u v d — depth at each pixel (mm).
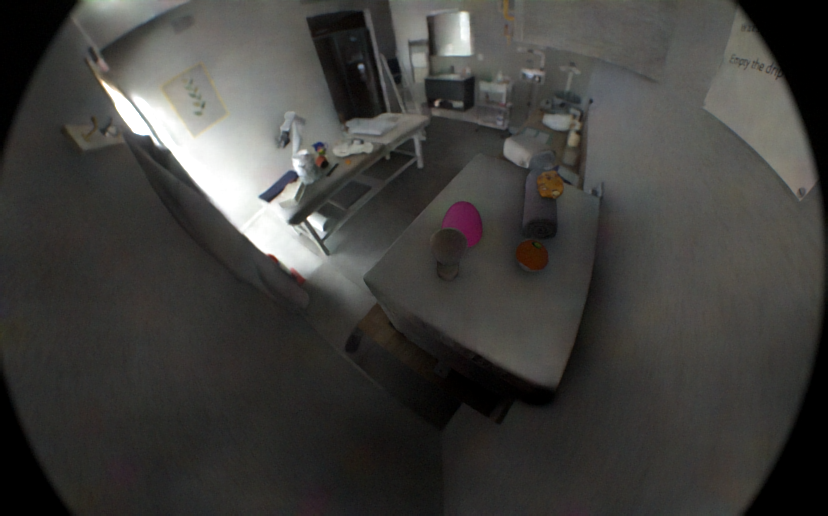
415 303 292
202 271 501
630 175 285
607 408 133
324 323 1586
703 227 86
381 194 2355
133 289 174
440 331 272
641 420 85
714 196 72
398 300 300
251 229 2453
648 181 209
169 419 106
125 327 124
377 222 2109
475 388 482
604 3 123
